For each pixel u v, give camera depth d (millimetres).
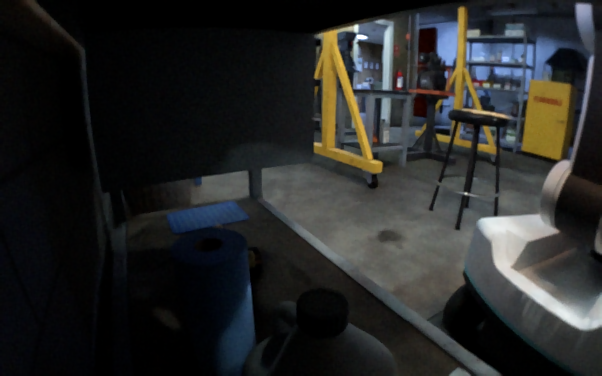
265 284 779
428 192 2102
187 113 714
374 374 254
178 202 1712
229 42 703
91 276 691
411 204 1877
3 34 263
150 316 639
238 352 464
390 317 654
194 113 723
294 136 881
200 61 686
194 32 654
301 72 825
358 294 738
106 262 946
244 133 805
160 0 542
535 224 688
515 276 570
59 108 585
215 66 708
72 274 531
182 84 684
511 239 644
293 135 879
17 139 338
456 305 760
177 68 665
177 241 449
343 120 2762
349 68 4283
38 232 389
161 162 721
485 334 687
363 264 1234
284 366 255
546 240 630
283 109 837
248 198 1386
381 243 1402
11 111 315
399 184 2272
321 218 1675
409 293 1042
